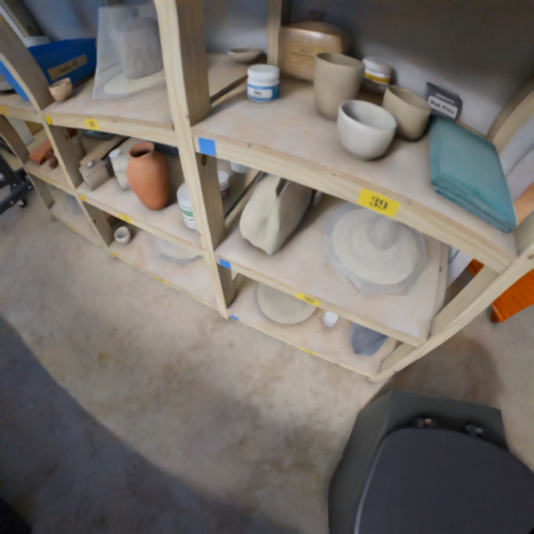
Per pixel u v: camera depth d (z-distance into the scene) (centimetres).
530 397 86.2
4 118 88.9
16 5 81.7
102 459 76.6
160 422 89.1
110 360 101.4
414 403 53.9
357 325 91.7
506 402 85.4
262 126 45.1
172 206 84.1
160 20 29.3
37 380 91.1
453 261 91.1
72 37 84.6
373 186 38.2
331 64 37.1
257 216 64.0
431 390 93.3
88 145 107.1
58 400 87.7
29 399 85.9
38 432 79.2
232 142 43.9
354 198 42.0
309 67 52.8
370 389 96.5
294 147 41.8
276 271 71.9
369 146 36.6
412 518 36.7
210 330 110.6
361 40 53.2
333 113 45.0
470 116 52.4
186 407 93.2
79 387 92.9
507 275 34.4
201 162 53.3
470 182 34.2
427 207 35.8
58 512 67.2
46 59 58.9
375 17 46.4
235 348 106.7
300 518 67.9
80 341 104.6
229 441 86.5
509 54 40.8
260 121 46.1
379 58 55.1
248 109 48.6
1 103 67.8
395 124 35.4
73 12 75.9
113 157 92.1
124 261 127.9
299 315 101.7
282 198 60.5
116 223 127.8
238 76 58.8
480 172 36.2
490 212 32.8
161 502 69.8
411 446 44.4
